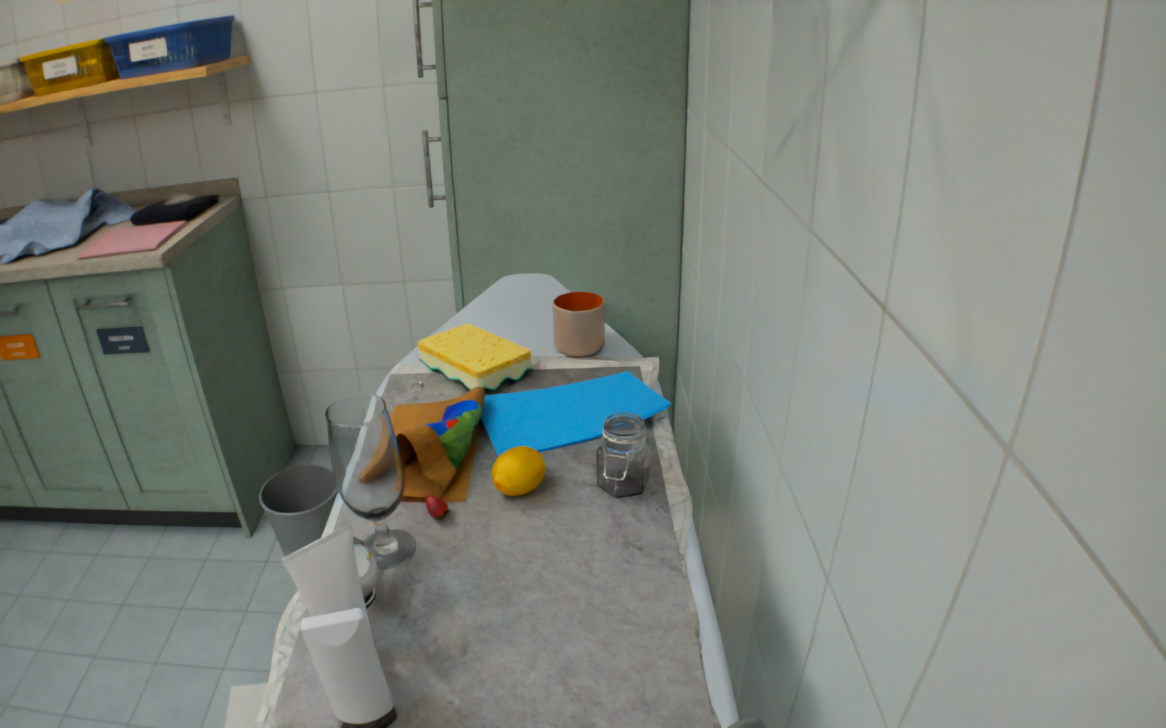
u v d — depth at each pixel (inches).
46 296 64.10
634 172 58.92
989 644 16.15
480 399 37.75
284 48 72.53
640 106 56.25
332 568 21.65
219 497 77.73
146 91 72.93
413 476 33.49
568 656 25.02
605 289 63.90
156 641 66.06
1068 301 13.22
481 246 61.24
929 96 18.35
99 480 75.75
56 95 61.34
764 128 35.07
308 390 93.88
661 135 57.51
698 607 27.23
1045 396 14.16
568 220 60.62
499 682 23.96
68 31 68.02
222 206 75.47
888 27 20.30
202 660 64.59
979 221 16.49
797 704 31.91
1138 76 10.40
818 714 28.90
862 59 22.54
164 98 73.62
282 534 71.07
